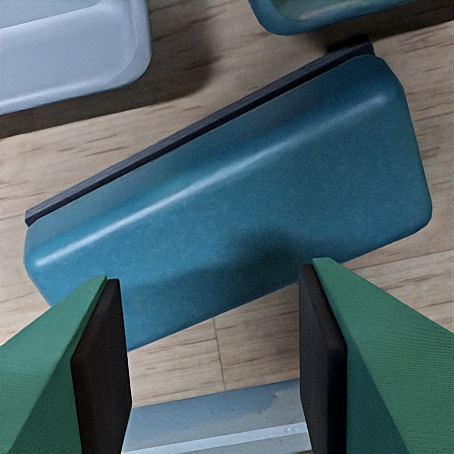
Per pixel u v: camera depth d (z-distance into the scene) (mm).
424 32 177
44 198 209
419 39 178
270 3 141
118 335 109
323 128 165
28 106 155
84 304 99
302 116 167
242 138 173
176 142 191
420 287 229
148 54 148
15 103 155
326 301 90
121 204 183
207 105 190
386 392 62
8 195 208
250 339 244
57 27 170
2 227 215
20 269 225
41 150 199
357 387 73
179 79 185
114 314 106
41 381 74
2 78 161
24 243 202
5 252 221
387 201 176
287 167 170
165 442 261
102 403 93
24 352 83
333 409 80
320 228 181
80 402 86
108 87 152
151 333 205
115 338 106
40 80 156
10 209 211
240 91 187
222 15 175
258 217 179
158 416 270
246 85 186
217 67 183
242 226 181
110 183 193
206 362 251
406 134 166
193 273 191
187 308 199
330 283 93
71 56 161
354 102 162
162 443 261
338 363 78
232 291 195
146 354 249
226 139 176
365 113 162
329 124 164
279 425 253
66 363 83
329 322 84
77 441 87
